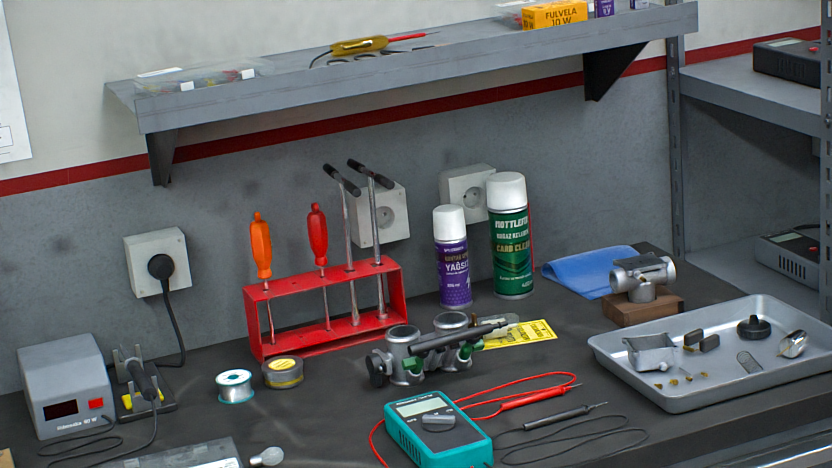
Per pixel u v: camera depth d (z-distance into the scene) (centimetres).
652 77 237.6
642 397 187.9
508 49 199.1
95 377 194.5
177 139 209.1
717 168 247.9
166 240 207.9
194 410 197.3
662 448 176.4
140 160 207.8
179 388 204.9
